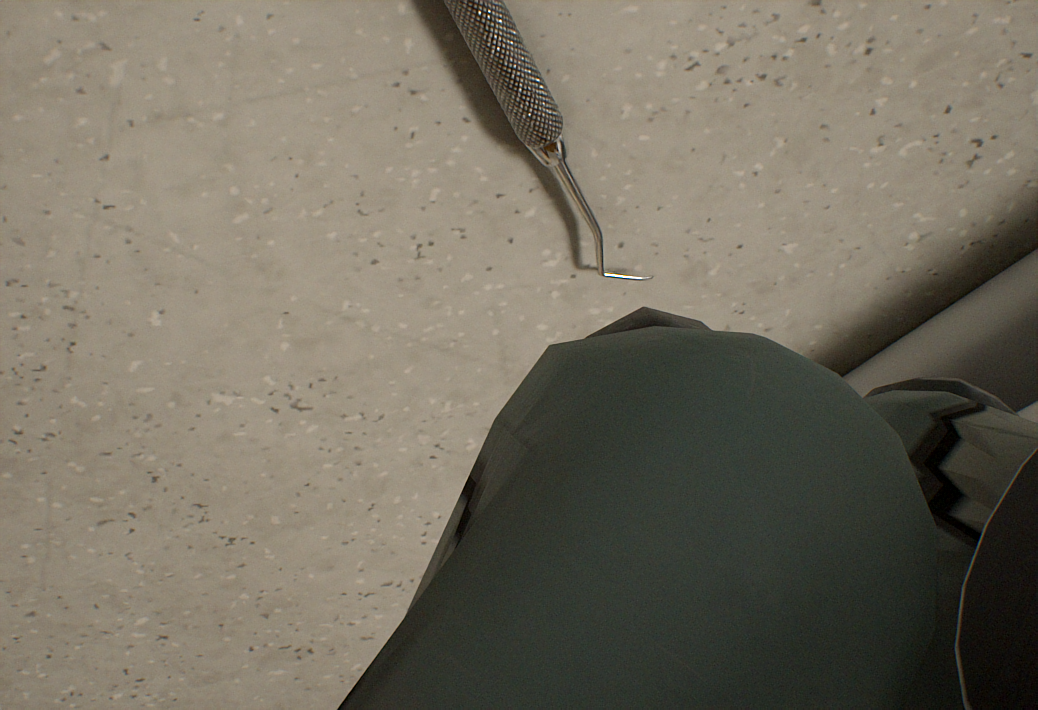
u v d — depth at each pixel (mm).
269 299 282
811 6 256
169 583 332
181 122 254
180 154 258
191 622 342
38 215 263
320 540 329
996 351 301
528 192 274
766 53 261
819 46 261
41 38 241
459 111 260
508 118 256
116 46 243
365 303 286
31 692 351
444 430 312
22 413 293
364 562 336
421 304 288
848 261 295
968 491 68
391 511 326
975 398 76
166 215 267
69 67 245
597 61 257
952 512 67
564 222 280
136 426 299
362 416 306
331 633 351
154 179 261
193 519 319
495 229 278
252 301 282
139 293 277
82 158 256
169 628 342
